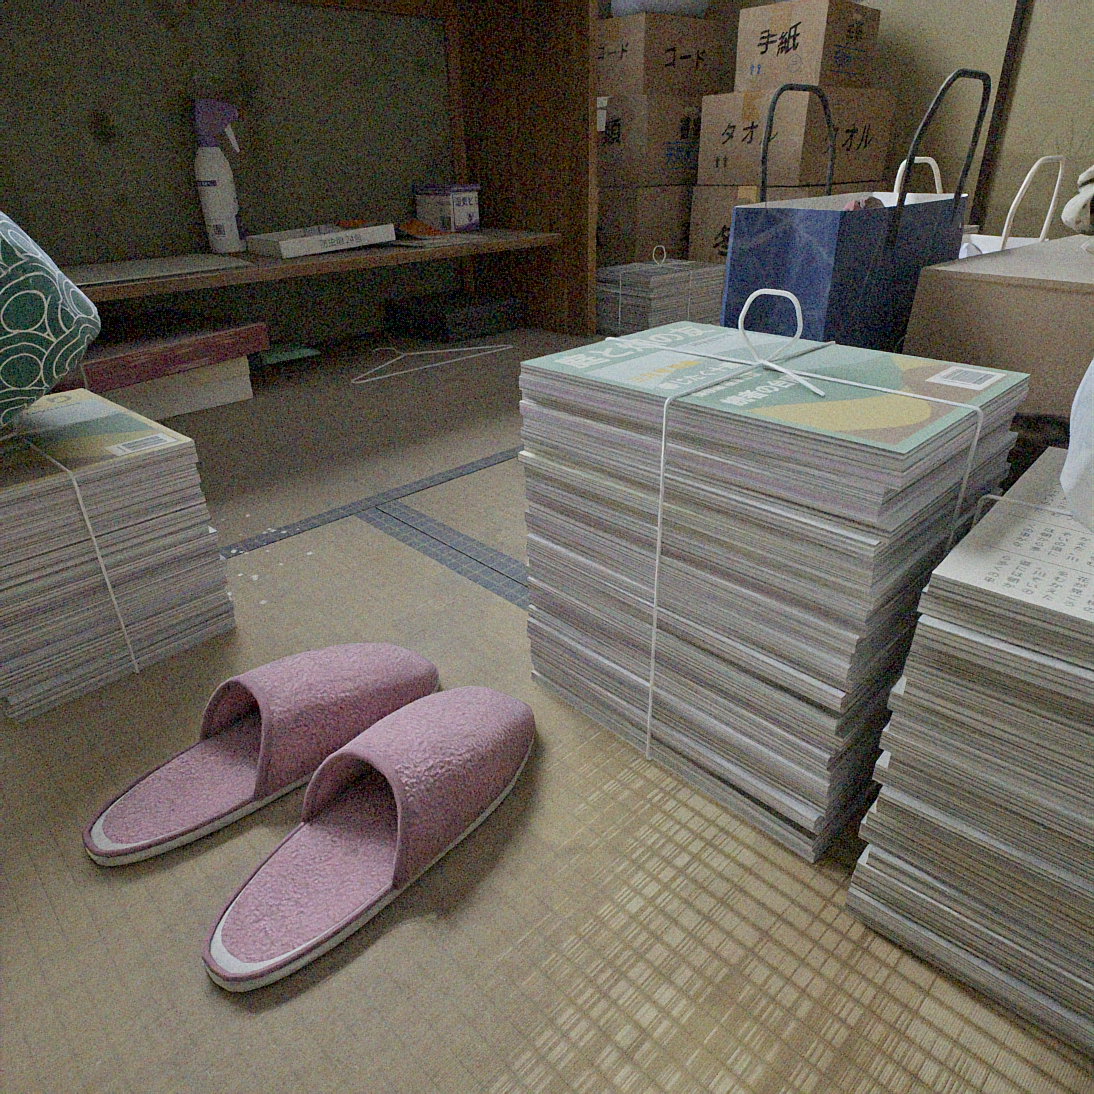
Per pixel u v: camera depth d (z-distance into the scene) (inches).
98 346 46.48
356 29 62.87
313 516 35.56
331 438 45.42
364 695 20.99
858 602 14.68
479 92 67.78
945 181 76.63
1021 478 16.03
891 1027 14.46
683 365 18.77
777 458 14.98
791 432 14.54
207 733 21.19
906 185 21.74
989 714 12.79
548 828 18.88
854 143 71.27
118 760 21.33
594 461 18.59
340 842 17.99
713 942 16.08
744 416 15.17
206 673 24.87
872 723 17.86
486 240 62.29
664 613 18.55
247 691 21.72
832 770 16.61
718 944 16.04
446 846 17.89
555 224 66.55
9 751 21.75
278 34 58.92
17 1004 15.19
